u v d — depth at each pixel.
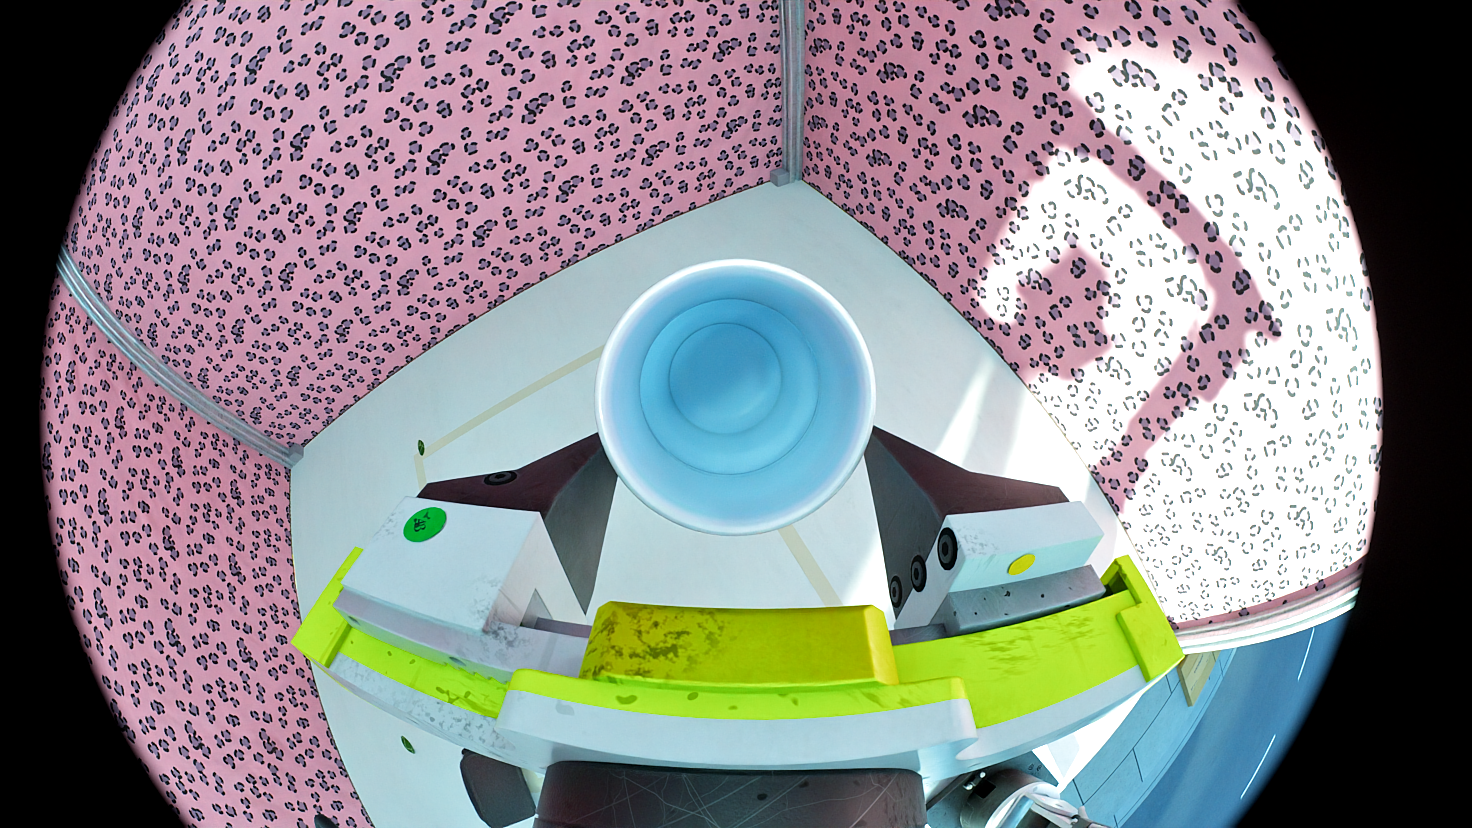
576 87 0.433
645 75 0.462
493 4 0.275
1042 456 0.443
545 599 0.074
